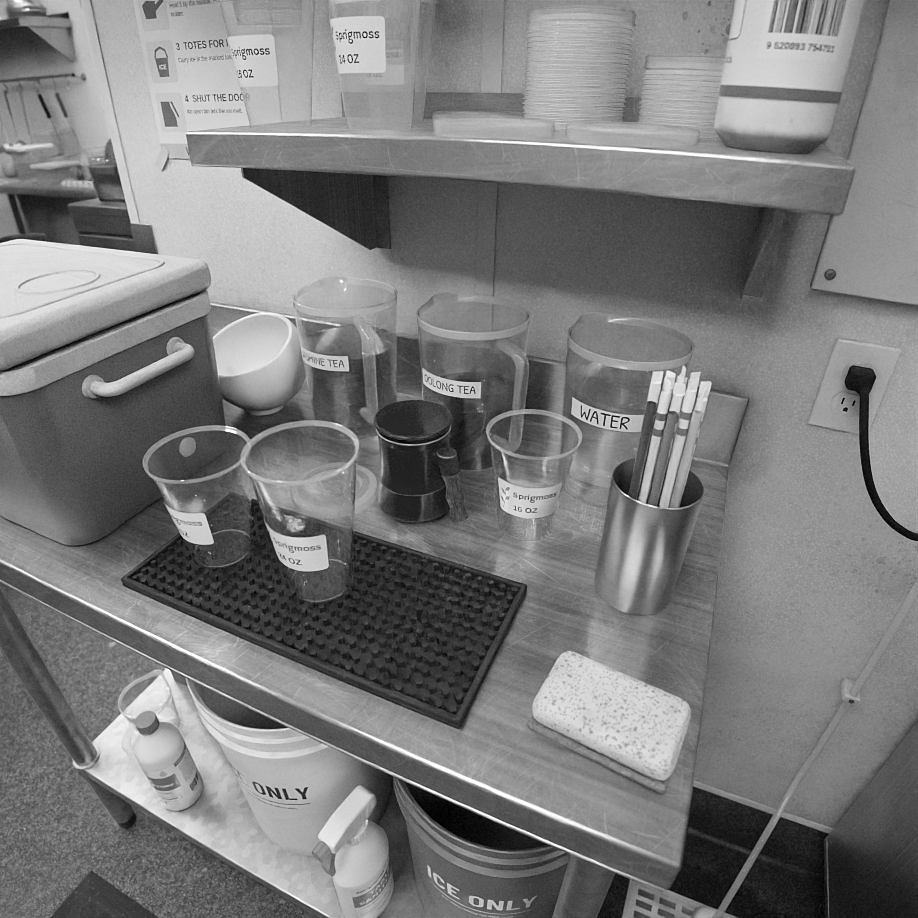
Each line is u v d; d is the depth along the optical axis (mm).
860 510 753
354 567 595
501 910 721
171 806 996
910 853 757
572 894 516
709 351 736
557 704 439
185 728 1146
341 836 722
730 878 1137
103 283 591
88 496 607
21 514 633
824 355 682
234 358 908
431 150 472
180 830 982
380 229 835
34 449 552
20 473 577
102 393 568
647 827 394
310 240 895
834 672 892
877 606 808
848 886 905
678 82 508
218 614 541
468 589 579
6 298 561
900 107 528
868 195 575
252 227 927
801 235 632
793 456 756
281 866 939
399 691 476
